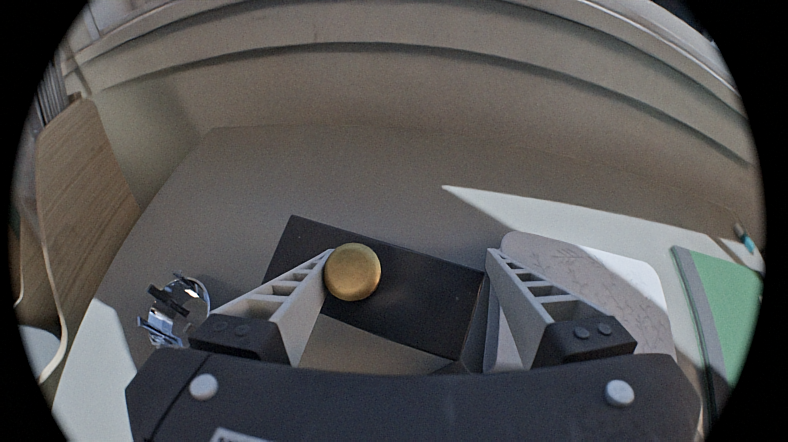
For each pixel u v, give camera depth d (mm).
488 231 221
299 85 330
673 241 218
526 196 248
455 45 255
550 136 339
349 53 290
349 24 248
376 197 241
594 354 50
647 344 131
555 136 337
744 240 215
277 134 306
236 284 187
